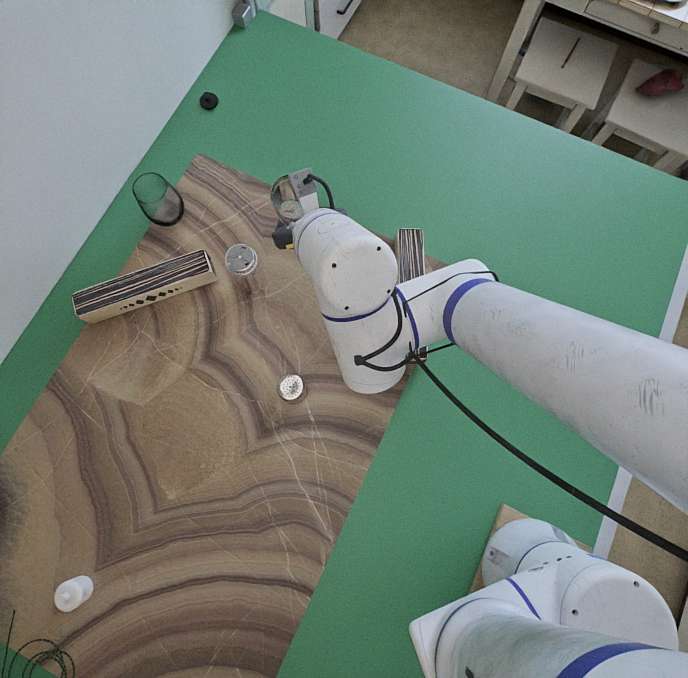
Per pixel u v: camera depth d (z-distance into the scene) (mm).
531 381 392
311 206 663
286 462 905
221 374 948
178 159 1078
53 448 907
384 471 903
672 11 1341
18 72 724
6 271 864
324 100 1125
